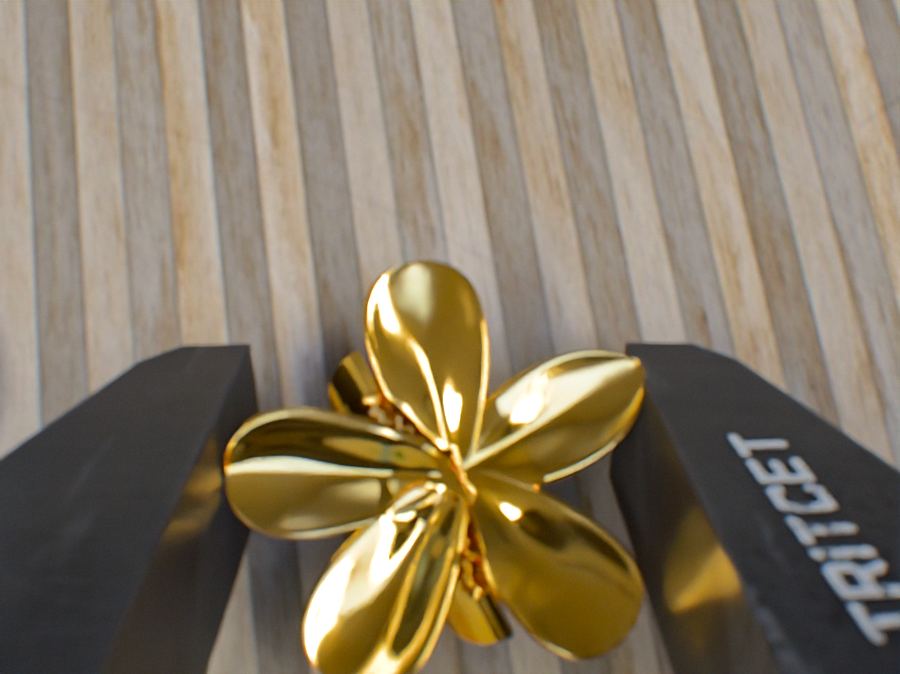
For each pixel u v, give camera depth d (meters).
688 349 0.112
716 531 0.077
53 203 0.137
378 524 0.099
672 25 0.150
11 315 0.132
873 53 0.150
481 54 0.147
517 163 0.142
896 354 0.138
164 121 0.141
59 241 0.135
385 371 0.103
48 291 0.133
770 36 0.150
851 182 0.144
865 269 0.141
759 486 0.083
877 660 0.063
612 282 0.138
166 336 0.133
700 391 0.101
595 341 0.136
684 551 0.087
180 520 0.082
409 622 0.096
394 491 0.101
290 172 0.140
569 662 0.124
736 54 0.149
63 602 0.069
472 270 0.137
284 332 0.134
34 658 0.063
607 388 0.104
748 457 0.088
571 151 0.143
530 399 0.104
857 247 0.142
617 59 0.148
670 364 0.107
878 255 0.142
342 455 0.101
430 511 0.101
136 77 0.142
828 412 0.135
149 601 0.073
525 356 0.135
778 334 0.138
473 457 0.104
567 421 0.104
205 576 0.091
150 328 0.133
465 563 0.103
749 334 0.137
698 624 0.082
